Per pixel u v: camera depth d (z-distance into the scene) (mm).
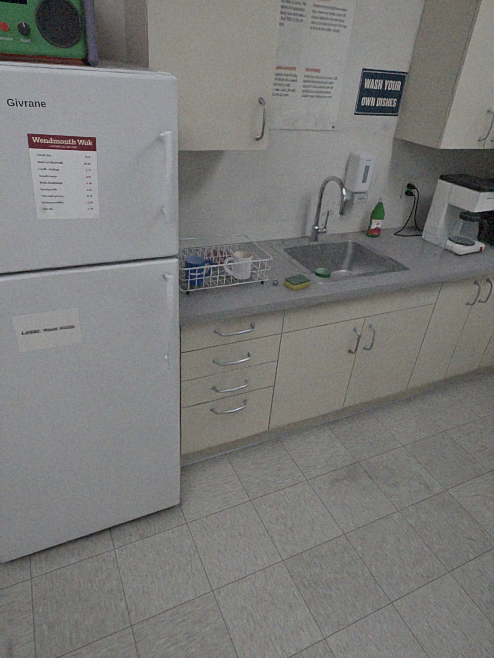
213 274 1922
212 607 1623
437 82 2050
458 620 1650
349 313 2025
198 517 1931
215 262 2010
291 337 1943
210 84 1523
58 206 1114
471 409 2693
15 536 1615
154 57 1412
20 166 1035
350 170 2291
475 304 2424
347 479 2169
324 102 2076
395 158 2423
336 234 2481
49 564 1710
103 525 1789
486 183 2241
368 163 2247
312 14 1856
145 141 1125
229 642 1531
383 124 2281
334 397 2302
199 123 1573
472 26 1856
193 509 1962
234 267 1831
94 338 1345
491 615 1674
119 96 1050
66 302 1250
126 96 1056
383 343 2248
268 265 2050
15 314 1205
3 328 1211
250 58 1536
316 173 2258
